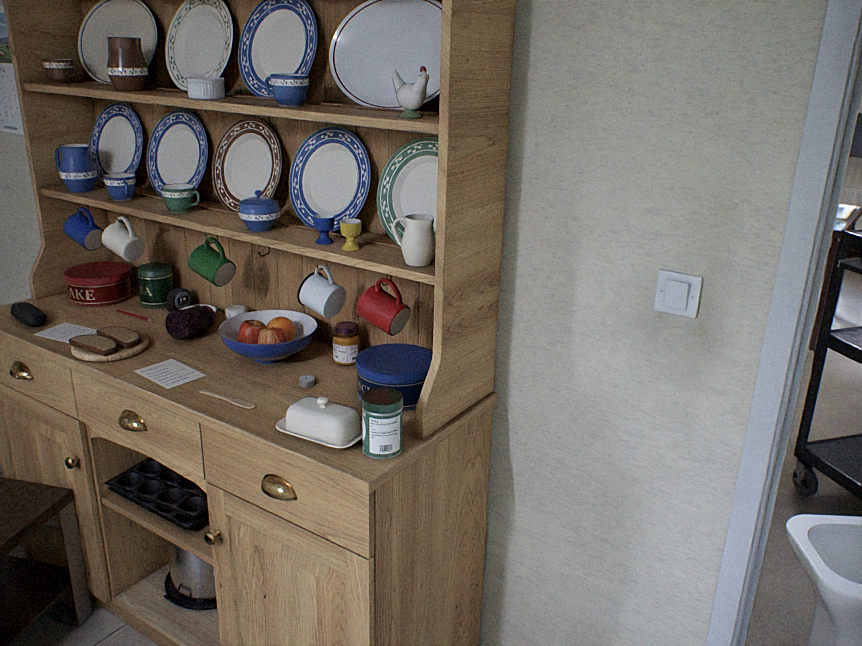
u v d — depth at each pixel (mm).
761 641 2293
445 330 1579
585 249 1615
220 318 2245
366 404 1494
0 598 2153
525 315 1744
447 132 1429
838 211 4642
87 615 2305
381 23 1693
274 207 1849
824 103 1281
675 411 1603
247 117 2016
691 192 1458
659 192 1493
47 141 2279
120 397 1887
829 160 1304
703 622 1706
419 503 1646
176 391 1788
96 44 2237
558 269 1664
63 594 2409
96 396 1951
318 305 1759
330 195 1883
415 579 1707
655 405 1624
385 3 1673
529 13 1539
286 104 1692
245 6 1912
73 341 1977
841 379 4103
